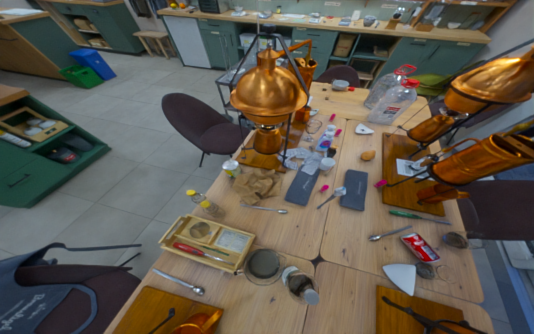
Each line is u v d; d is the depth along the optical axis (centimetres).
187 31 265.8
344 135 108.2
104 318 72.5
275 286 59.4
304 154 94.3
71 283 78.2
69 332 69.7
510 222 90.8
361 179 84.0
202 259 60.7
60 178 154.9
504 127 160.3
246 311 55.2
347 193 79.0
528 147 45.4
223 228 70.8
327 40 228.2
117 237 134.8
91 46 359.8
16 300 64.7
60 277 73.6
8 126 128.1
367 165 93.4
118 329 50.8
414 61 224.8
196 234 67.2
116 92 267.0
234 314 54.7
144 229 138.9
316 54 247.2
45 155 164.8
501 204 98.2
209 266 62.8
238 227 71.7
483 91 59.5
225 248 66.0
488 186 103.9
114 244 131.6
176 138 205.2
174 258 64.2
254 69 48.4
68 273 74.4
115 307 74.7
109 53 362.1
